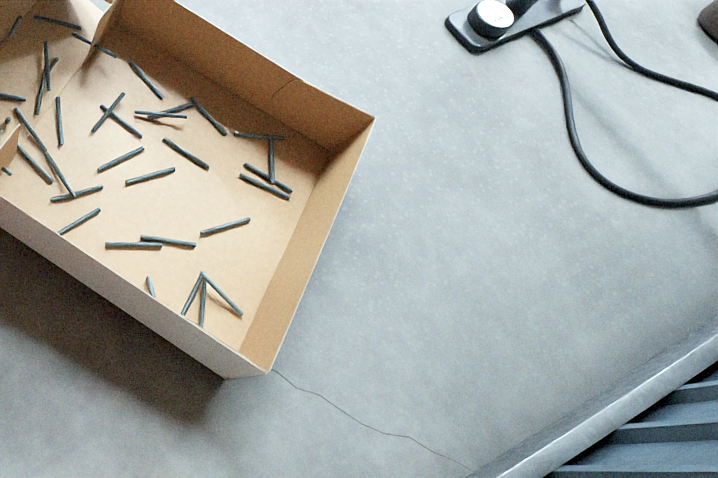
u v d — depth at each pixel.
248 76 0.801
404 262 0.745
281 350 0.693
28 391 0.671
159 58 0.860
